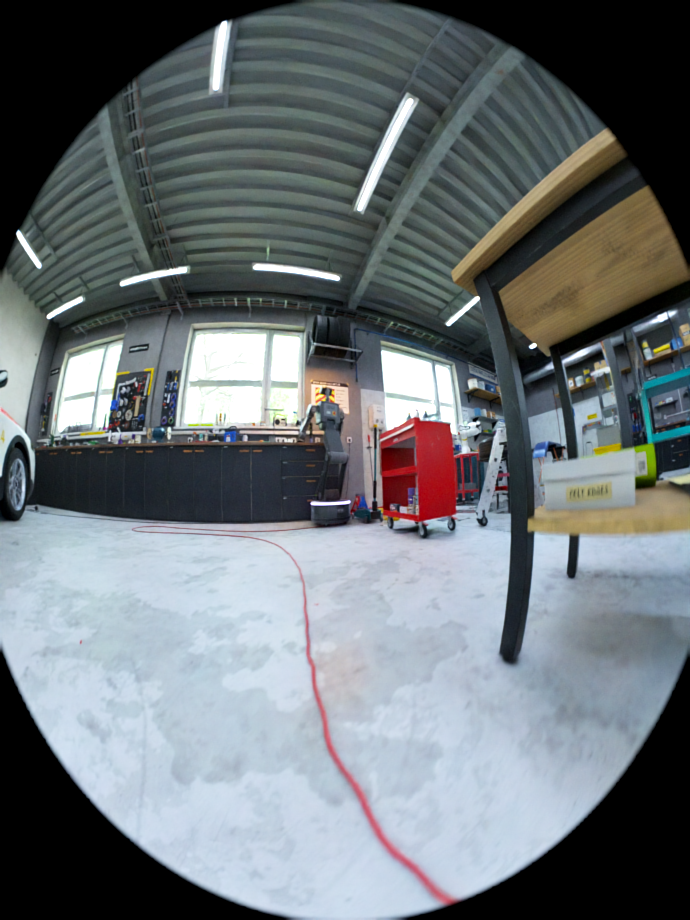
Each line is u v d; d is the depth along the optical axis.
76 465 1.783
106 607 0.394
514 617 0.338
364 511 2.765
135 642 0.334
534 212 0.205
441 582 0.857
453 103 0.669
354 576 1.041
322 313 3.980
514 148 0.872
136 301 2.733
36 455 1.226
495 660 0.352
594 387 3.438
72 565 0.485
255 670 0.402
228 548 1.493
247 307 3.652
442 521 2.312
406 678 0.382
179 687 0.275
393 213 2.309
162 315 2.976
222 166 1.371
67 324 1.852
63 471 1.622
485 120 0.723
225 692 0.312
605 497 0.234
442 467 1.802
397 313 4.666
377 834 0.078
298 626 0.617
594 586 0.387
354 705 0.323
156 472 2.408
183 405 3.253
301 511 3.081
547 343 0.602
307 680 0.393
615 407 1.846
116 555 0.858
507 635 0.345
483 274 0.402
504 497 3.866
